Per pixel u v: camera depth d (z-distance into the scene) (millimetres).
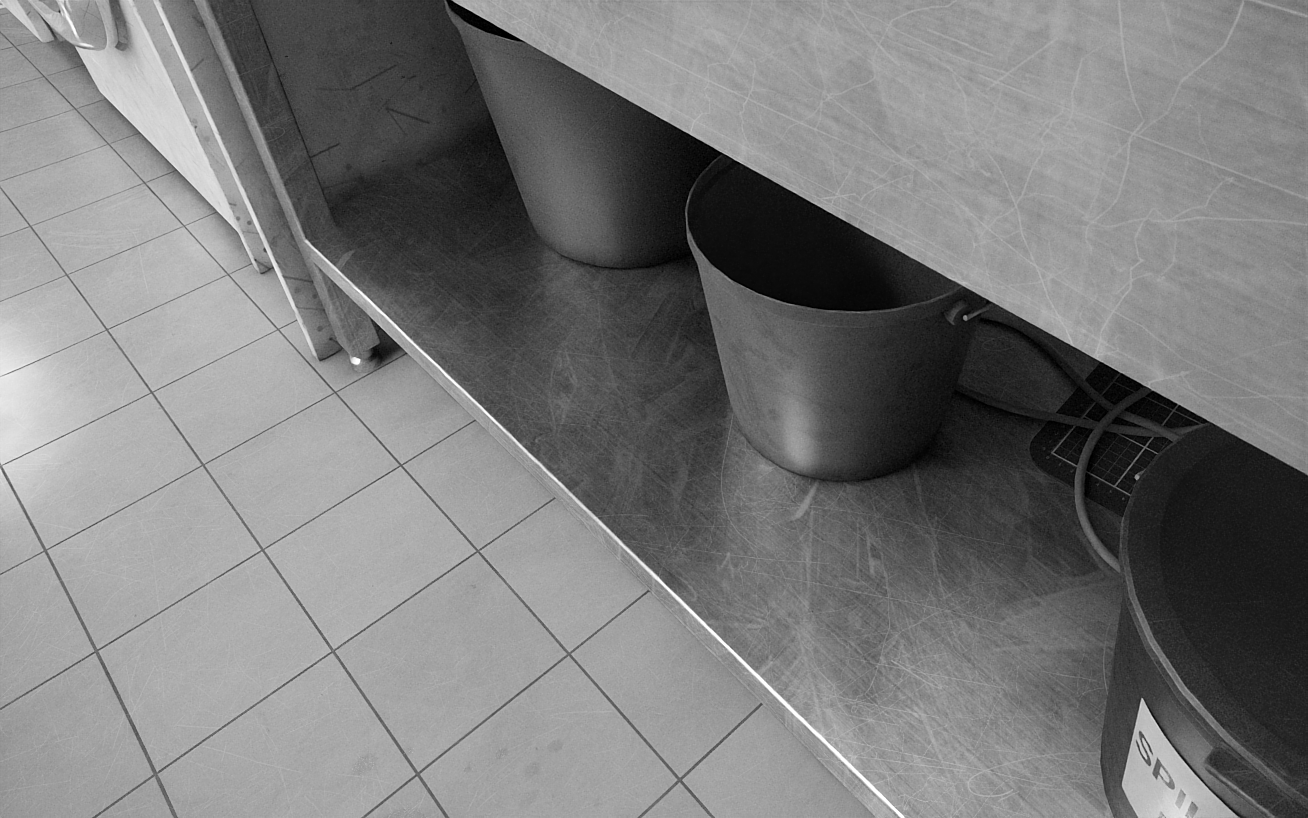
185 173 1439
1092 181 248
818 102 309
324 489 1041
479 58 848
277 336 1222
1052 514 735
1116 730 536
